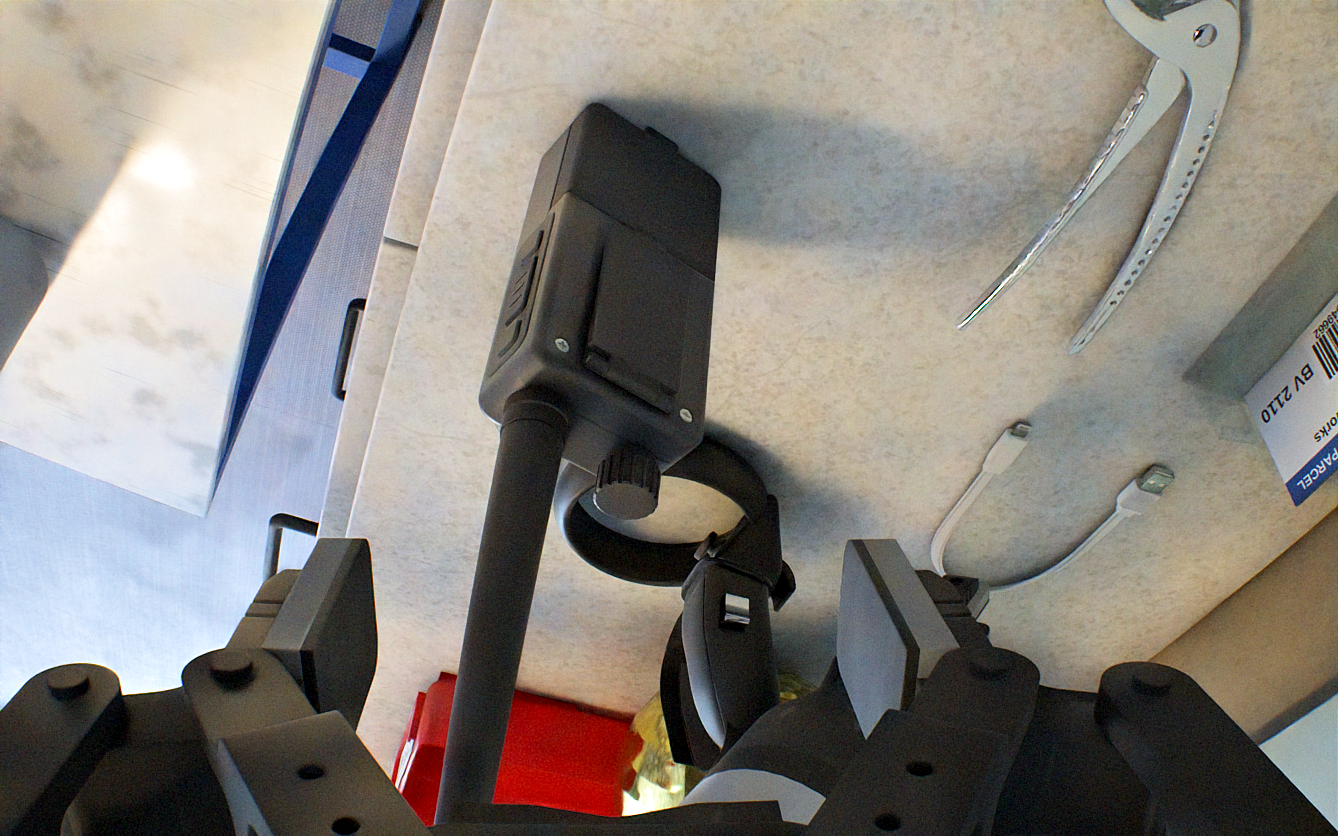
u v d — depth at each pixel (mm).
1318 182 388
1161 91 360
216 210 637
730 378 486
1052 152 392
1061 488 525
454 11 400
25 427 803
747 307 456
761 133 396
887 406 492
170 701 122
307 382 1866
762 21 364
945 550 565
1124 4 326
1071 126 383
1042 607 599
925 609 144
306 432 1962
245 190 625
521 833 98
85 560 2360
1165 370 465
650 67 379
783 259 437
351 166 1146
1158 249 419
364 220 1606
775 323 461
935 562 566
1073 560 559
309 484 2072
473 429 521
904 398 488
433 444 531
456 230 436
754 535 513
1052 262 428
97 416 785
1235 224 406
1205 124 368
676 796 553
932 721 108
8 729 103
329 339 1788
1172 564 566
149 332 716
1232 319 441
